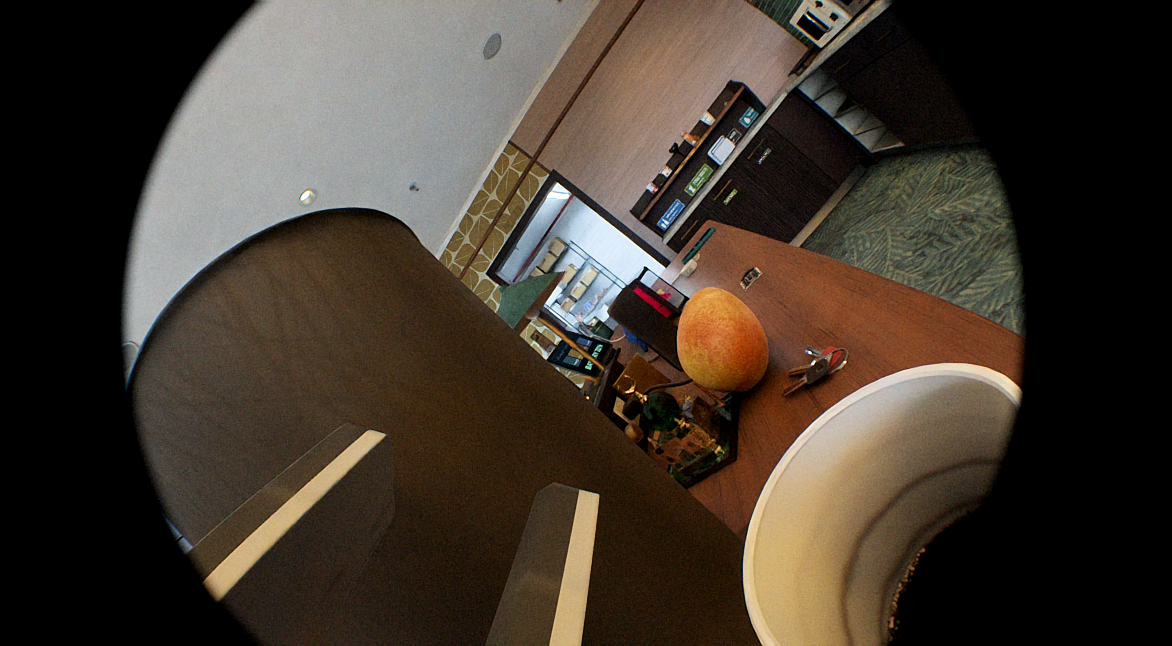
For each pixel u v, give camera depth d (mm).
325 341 120
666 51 3331
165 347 101
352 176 2363
